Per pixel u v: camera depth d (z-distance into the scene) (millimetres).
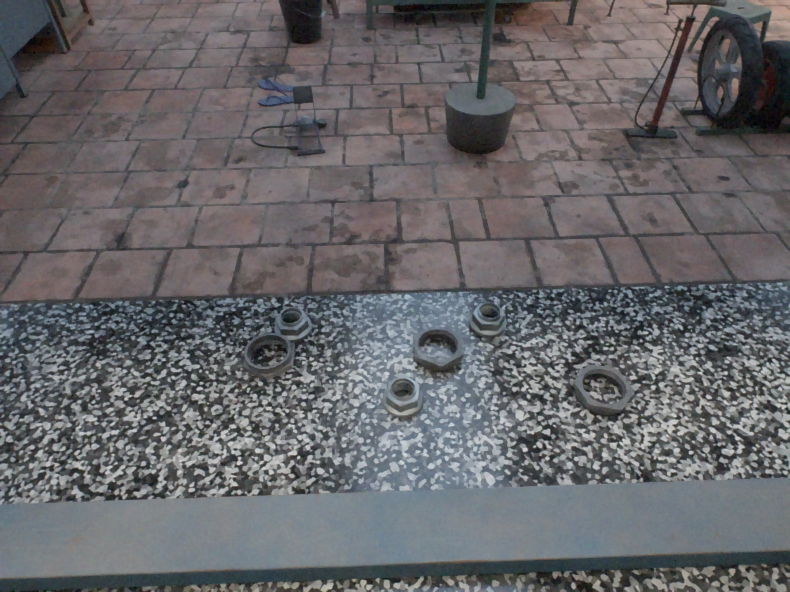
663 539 446
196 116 2951
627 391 563
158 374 600
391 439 544
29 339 636
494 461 527
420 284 2058
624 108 2978
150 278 2093
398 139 2772
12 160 2672
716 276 2075
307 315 658
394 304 669
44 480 517
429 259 2153
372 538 449
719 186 2473
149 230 2291
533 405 569
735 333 634
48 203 2429
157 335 639
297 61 3418
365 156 2667
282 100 3012
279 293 2033
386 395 559
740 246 2192
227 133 2826
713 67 2802
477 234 2256
